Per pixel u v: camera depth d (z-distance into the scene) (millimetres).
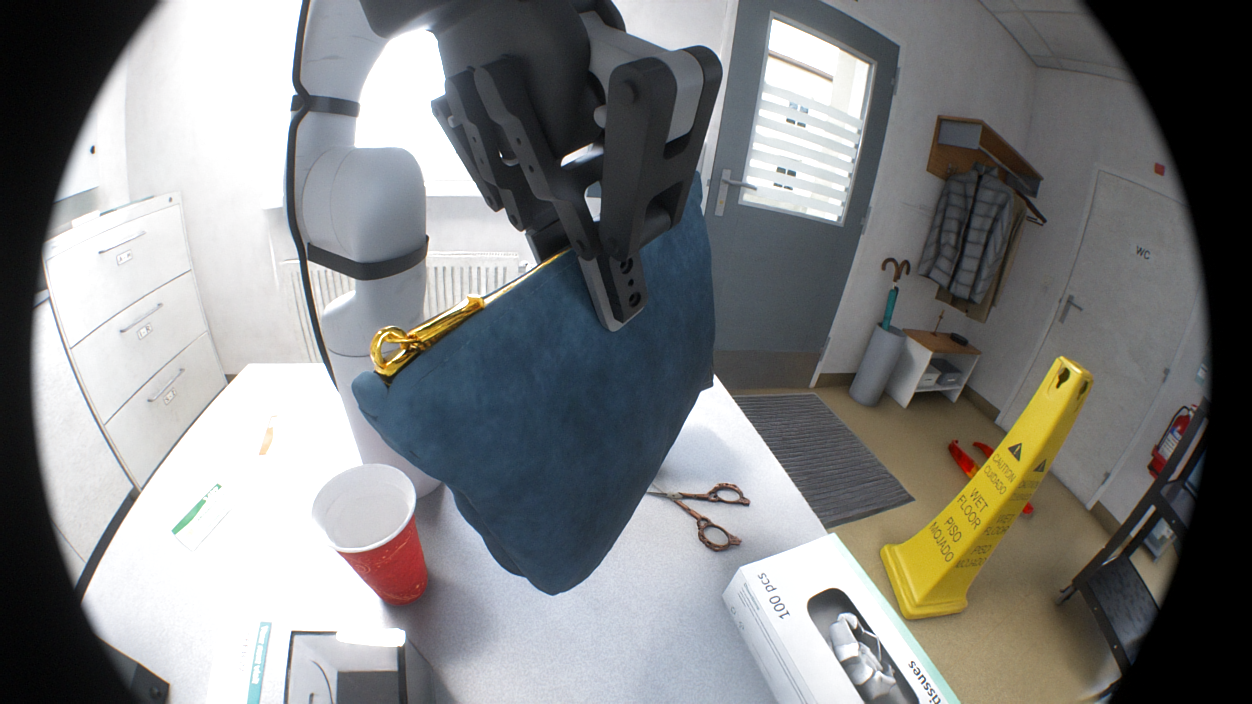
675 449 487
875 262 1861
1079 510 1291
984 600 934
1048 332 1687
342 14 158
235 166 979
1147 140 664
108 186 642
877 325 1982
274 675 169
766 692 232
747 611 273
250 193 1057
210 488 287
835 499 1412
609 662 251
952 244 1647
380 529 276
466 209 1350
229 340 1312
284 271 1181
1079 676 511
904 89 1363
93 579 121
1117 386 1172
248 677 156
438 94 1200
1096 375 1328
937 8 1112
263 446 363
